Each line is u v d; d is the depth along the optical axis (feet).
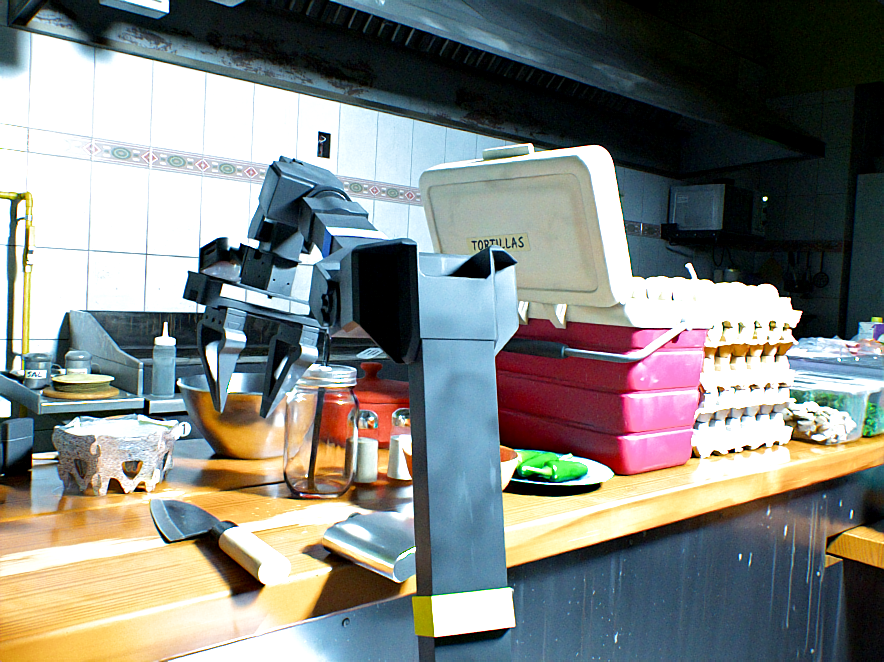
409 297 1.305
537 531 2.753
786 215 17.888
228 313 2.230
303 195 2.066
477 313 1.330
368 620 2.422
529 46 9.008
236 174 9.939
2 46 8.172
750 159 15.052
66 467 2.815
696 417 3.935
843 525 4.697
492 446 1.298
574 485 3.125
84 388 6.799
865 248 16.875
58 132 8.577
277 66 10.176
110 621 1.814
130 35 8.967
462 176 3.636
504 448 2.981
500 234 3.593
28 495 2.728
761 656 4.126
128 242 9.137
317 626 2.301
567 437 3.686
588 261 3.277
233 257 2.480
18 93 8.297
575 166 3.137
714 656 3.807
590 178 3.111
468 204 3.678
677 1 15.827
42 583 1.983
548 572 2.956
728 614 3.868
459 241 3.819
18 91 8.296
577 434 3.640
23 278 8.115
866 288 16.852
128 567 2.119
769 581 4.125
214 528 2.321
